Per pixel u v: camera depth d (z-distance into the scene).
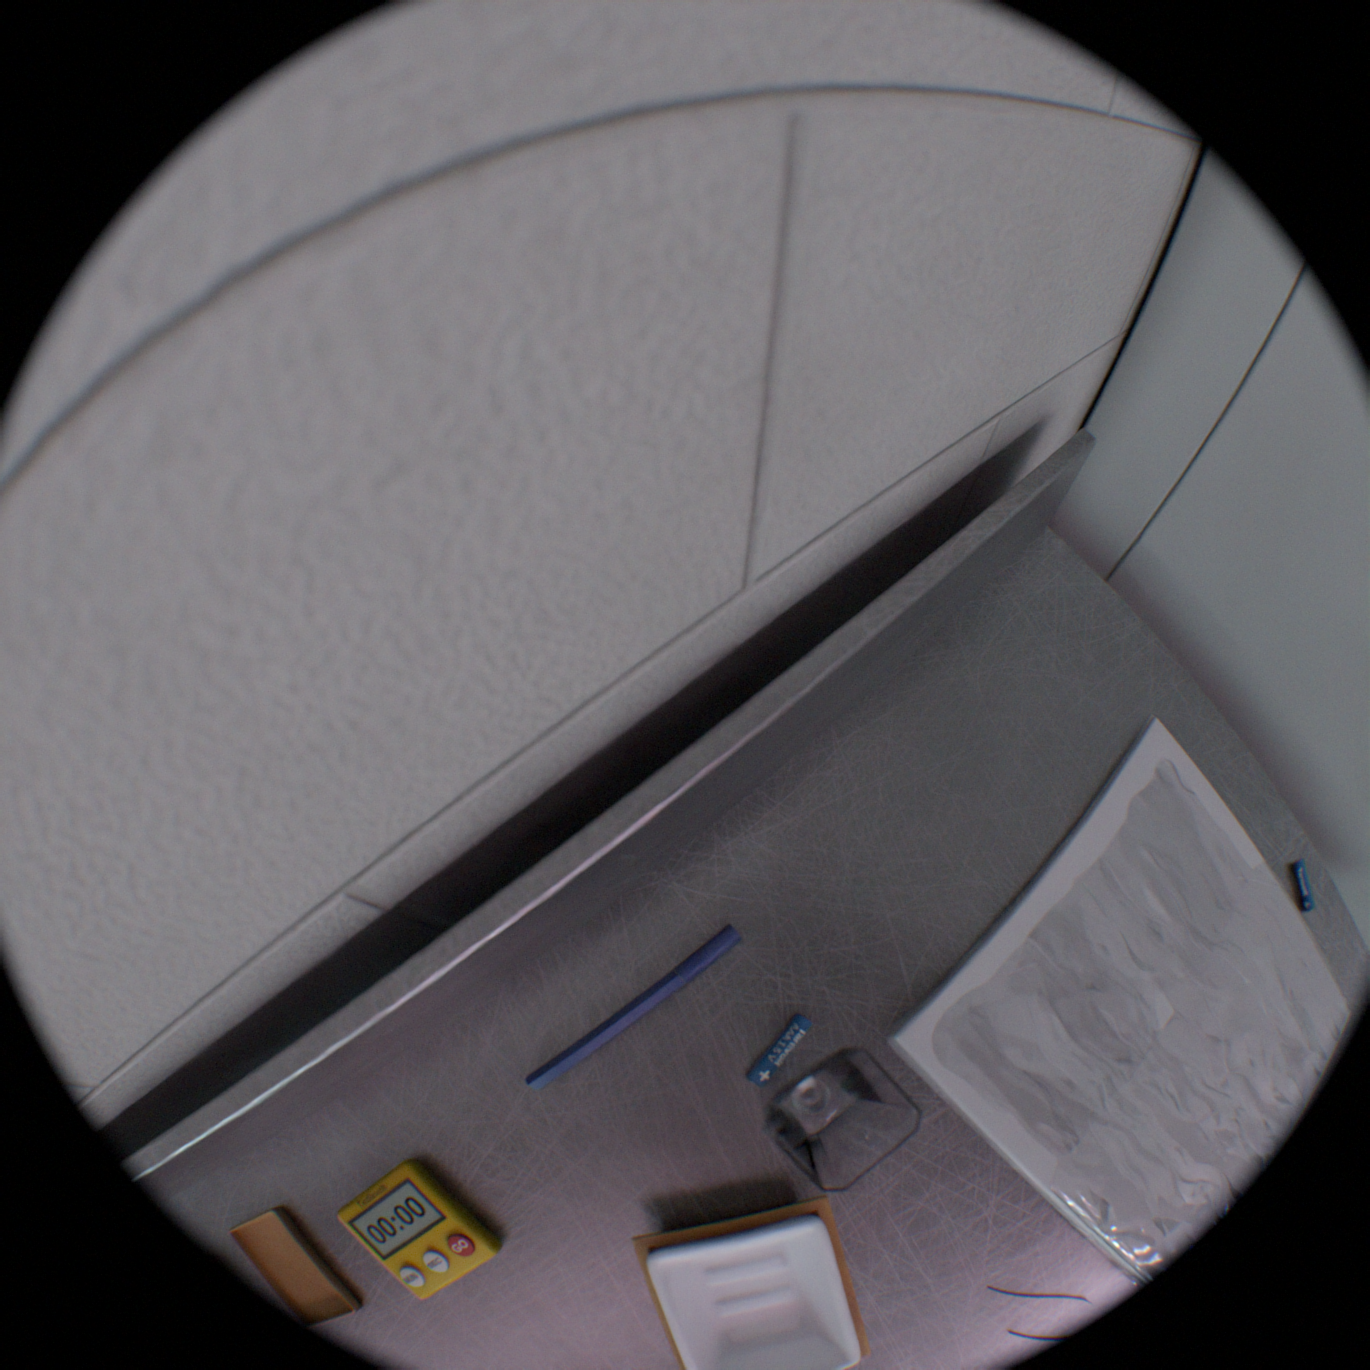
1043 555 0.456
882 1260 0.259
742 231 0.131
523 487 0.153
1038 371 0.333
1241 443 0.367
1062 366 0.357
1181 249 0.306
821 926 0.348
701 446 0.189
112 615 0.089
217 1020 0.223
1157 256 0.327
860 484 0.284
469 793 0.248
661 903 0.354
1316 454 0.304
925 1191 0.278
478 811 0.265
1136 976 0.314
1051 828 0.369
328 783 0.179
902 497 0.332
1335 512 0.311
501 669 0.204
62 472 0.063
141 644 0.099
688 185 0.111
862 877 0.360
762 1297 0.233
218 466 0.090
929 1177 0.282
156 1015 0.181
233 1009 0.228
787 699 0.295
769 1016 0.327
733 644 0.323
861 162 0.130
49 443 0.058
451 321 0.105
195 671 0.115
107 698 0.098
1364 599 0.315
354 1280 0.237
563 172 0.092
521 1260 0.259
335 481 0.113
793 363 0.185
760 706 0.293
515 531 0.163
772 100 0.100
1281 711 0.452
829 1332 0.213
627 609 0.231
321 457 0.106
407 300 0.095
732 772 0.312
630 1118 0.302
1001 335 0.263
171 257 0.056
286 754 0.156
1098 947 0.324
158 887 0.145
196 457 0.085
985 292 0.222
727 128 0.102
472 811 0.261
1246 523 0.403
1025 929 0.332
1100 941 0.326
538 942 0.310
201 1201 0.241
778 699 0.295
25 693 0.078
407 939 0.314
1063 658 0.419
